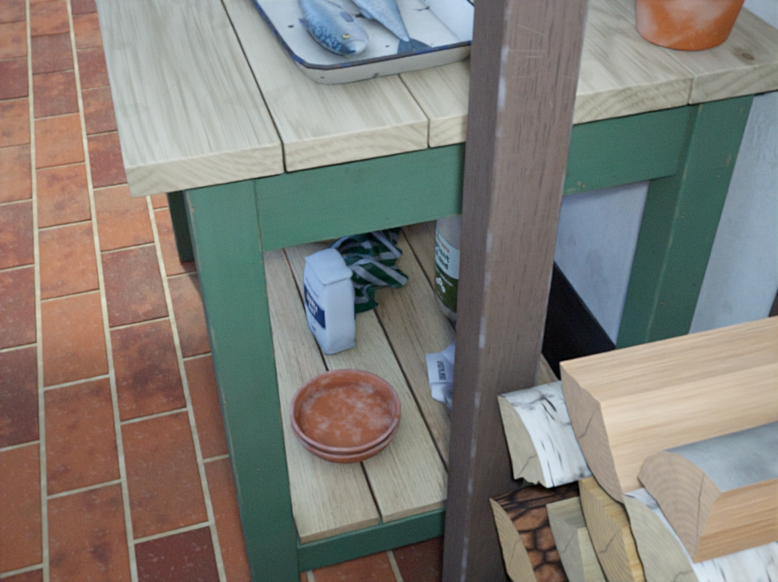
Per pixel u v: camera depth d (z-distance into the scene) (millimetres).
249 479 960
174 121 715
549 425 639
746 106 845
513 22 503
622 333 1063
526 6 499
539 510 735
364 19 850
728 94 790
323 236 810
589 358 626
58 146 2164
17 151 2147
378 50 802
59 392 1564
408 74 773
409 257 1466
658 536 514
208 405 1538
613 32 830
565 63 529
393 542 1128
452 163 802
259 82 765
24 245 1875
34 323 1696
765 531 487
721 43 805
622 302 1248
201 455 1462
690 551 485
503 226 591
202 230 754
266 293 816
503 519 744
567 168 844
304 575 1292
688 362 611
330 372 1222
